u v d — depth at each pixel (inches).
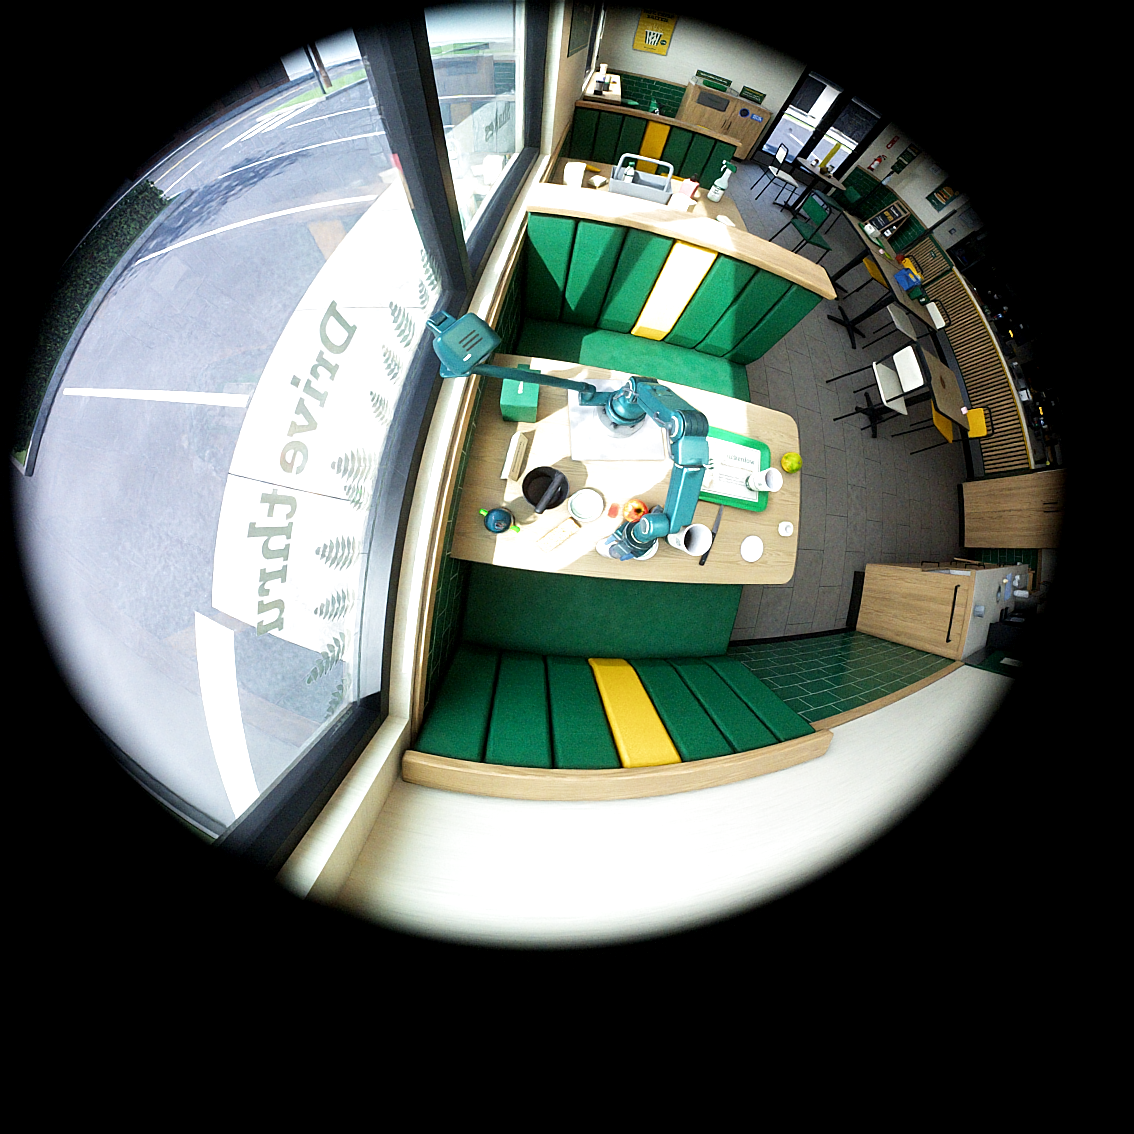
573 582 41.02
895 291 48.01
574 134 46.81
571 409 33.12
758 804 13.01
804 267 27.60
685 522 18.93
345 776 11.42
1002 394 52.32
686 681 32.22
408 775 15.46
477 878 7.83
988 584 27.21
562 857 10.14
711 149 43.21
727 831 10.89
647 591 41.26
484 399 33.35
